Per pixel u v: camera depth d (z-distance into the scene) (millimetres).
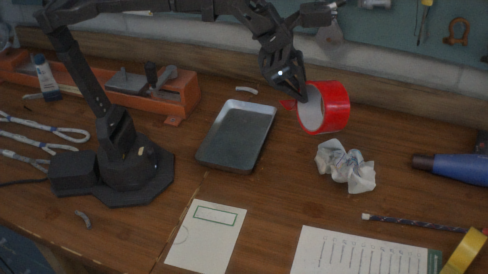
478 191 880
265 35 630
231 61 1188
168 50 1239
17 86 1250
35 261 1132
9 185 922
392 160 965
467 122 1041
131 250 793
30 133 1068
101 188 903
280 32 631
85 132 1051
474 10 827
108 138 807
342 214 851
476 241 681
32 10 1346
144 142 908
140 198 881
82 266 1134
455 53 917
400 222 822
